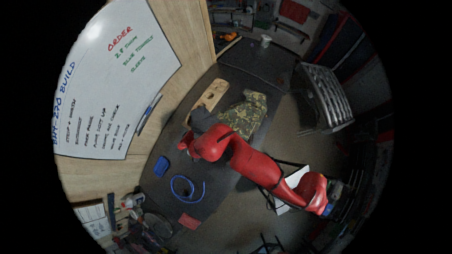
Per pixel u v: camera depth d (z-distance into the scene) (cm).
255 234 97.1
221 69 62.6
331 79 71.6
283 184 15.6
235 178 46.6
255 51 66.3
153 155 52.2
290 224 93.1
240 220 109.1
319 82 72.5
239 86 58.2
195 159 39.7
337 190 36.3
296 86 153.8
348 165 81.8
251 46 67.6
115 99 19.1
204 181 47.2
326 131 68.1
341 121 59.1
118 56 11.9
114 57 10.8
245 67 61.8
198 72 57.6
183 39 30.9
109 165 22.7
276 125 140.2
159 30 17.9
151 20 12.0
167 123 56.2
